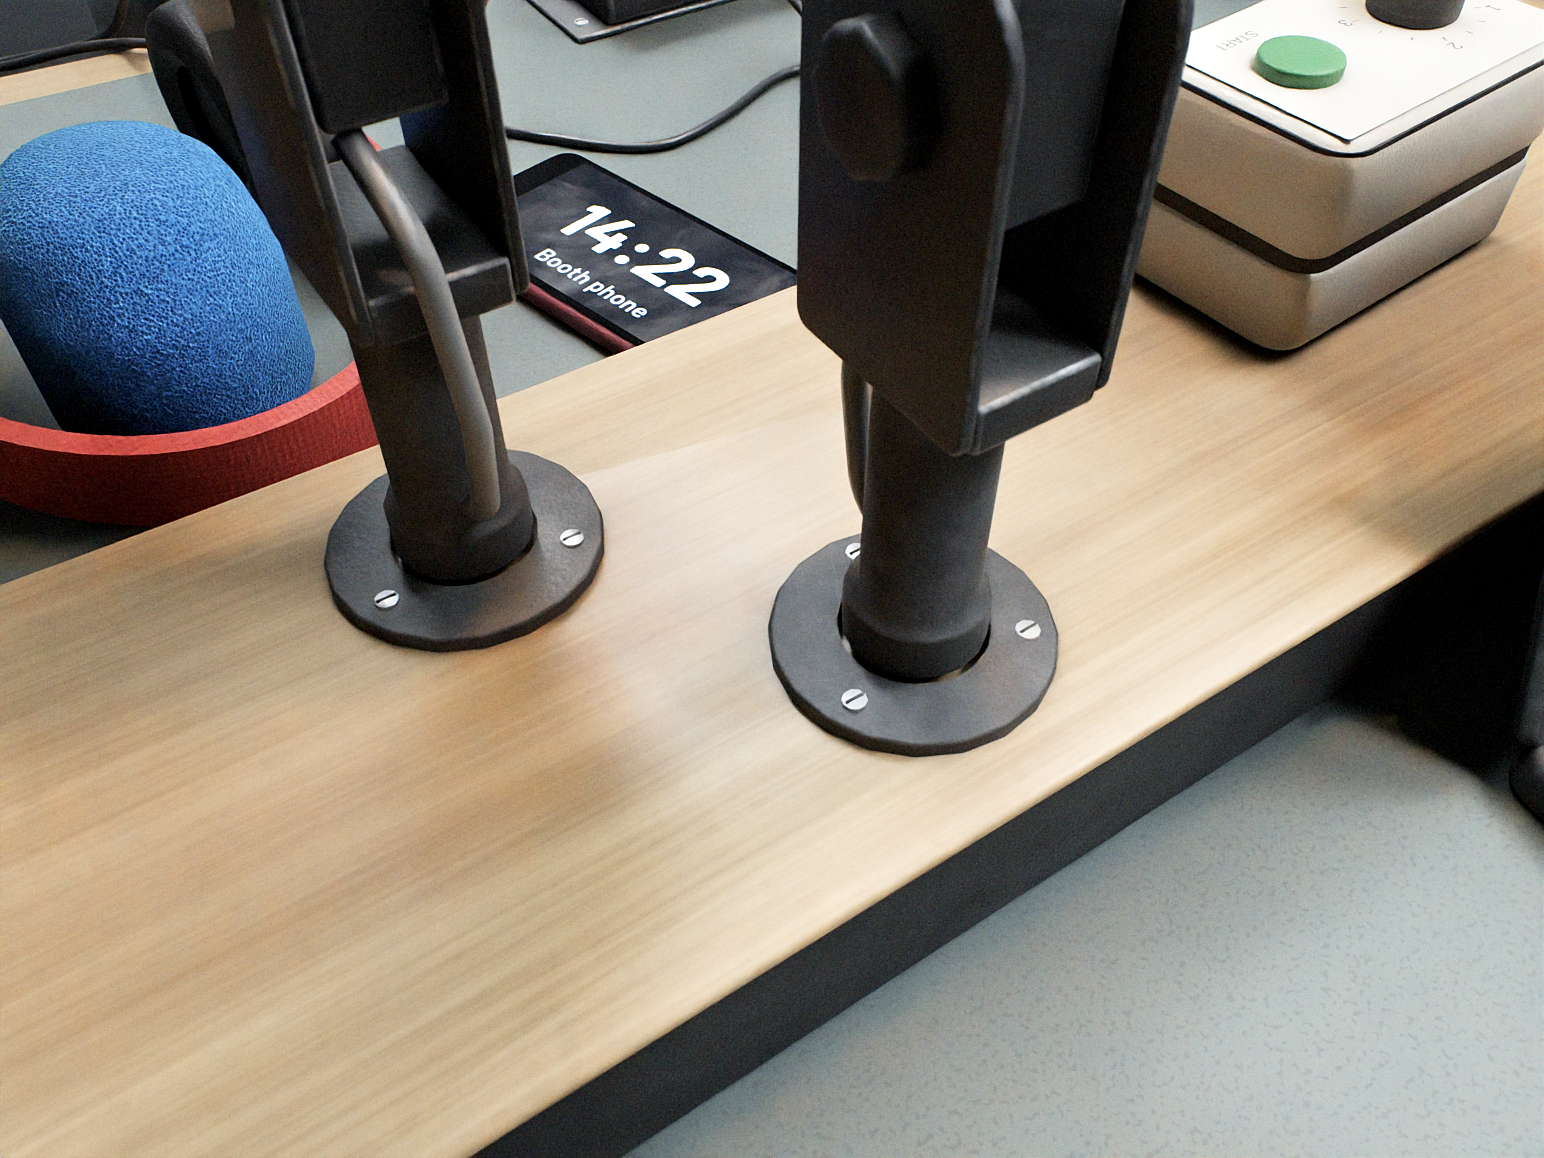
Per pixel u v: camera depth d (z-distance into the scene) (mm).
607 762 269
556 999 235
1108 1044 282
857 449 273
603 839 257
